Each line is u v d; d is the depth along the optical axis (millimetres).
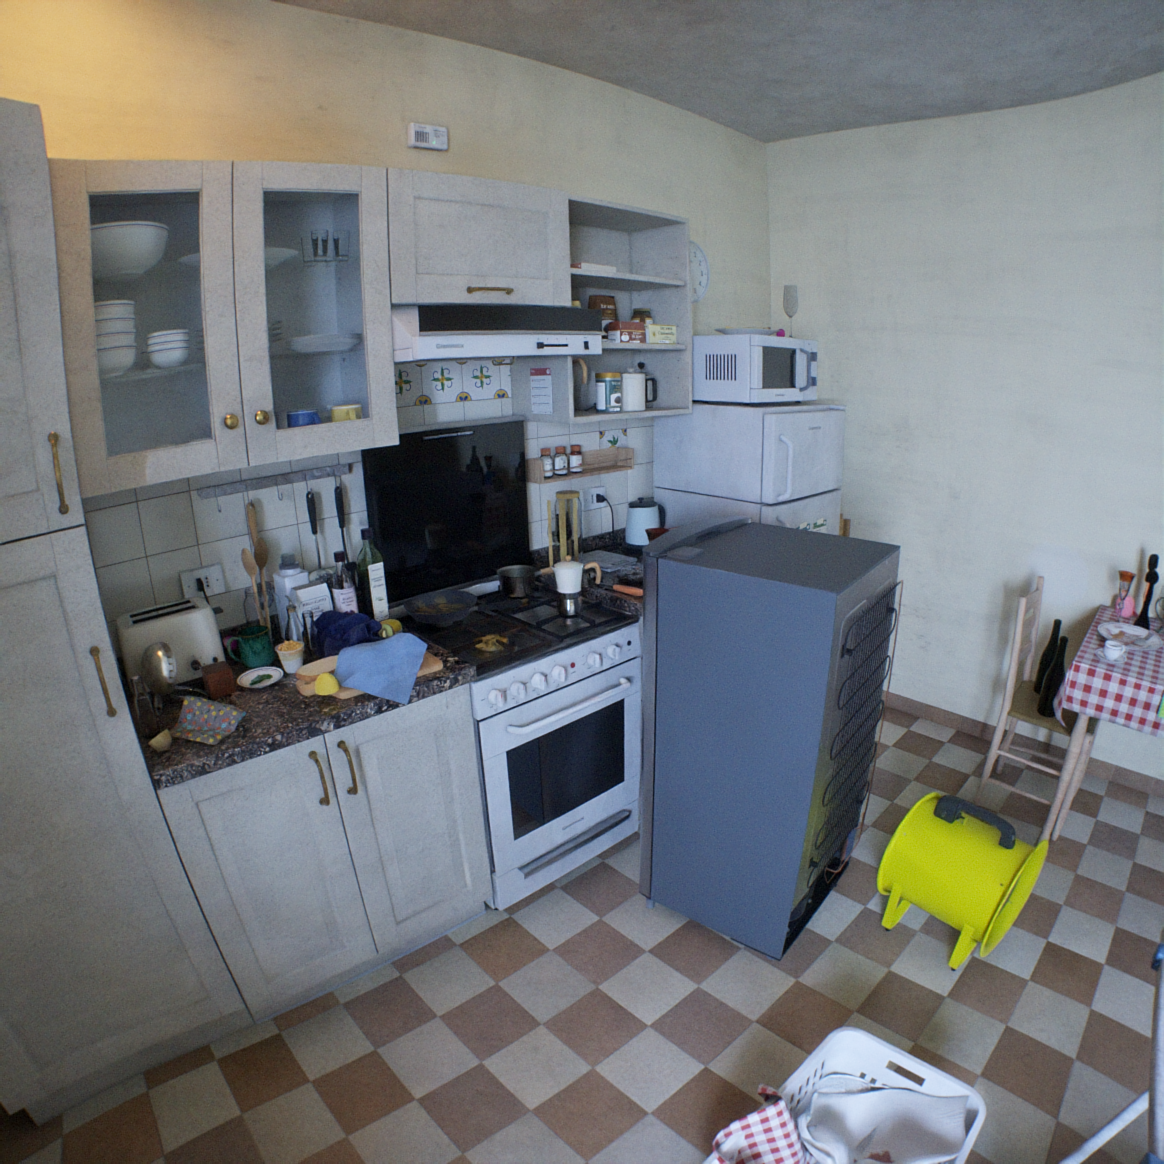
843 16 1576
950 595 2852
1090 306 2064
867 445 2999
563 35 1813
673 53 1948
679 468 2671
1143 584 2155
